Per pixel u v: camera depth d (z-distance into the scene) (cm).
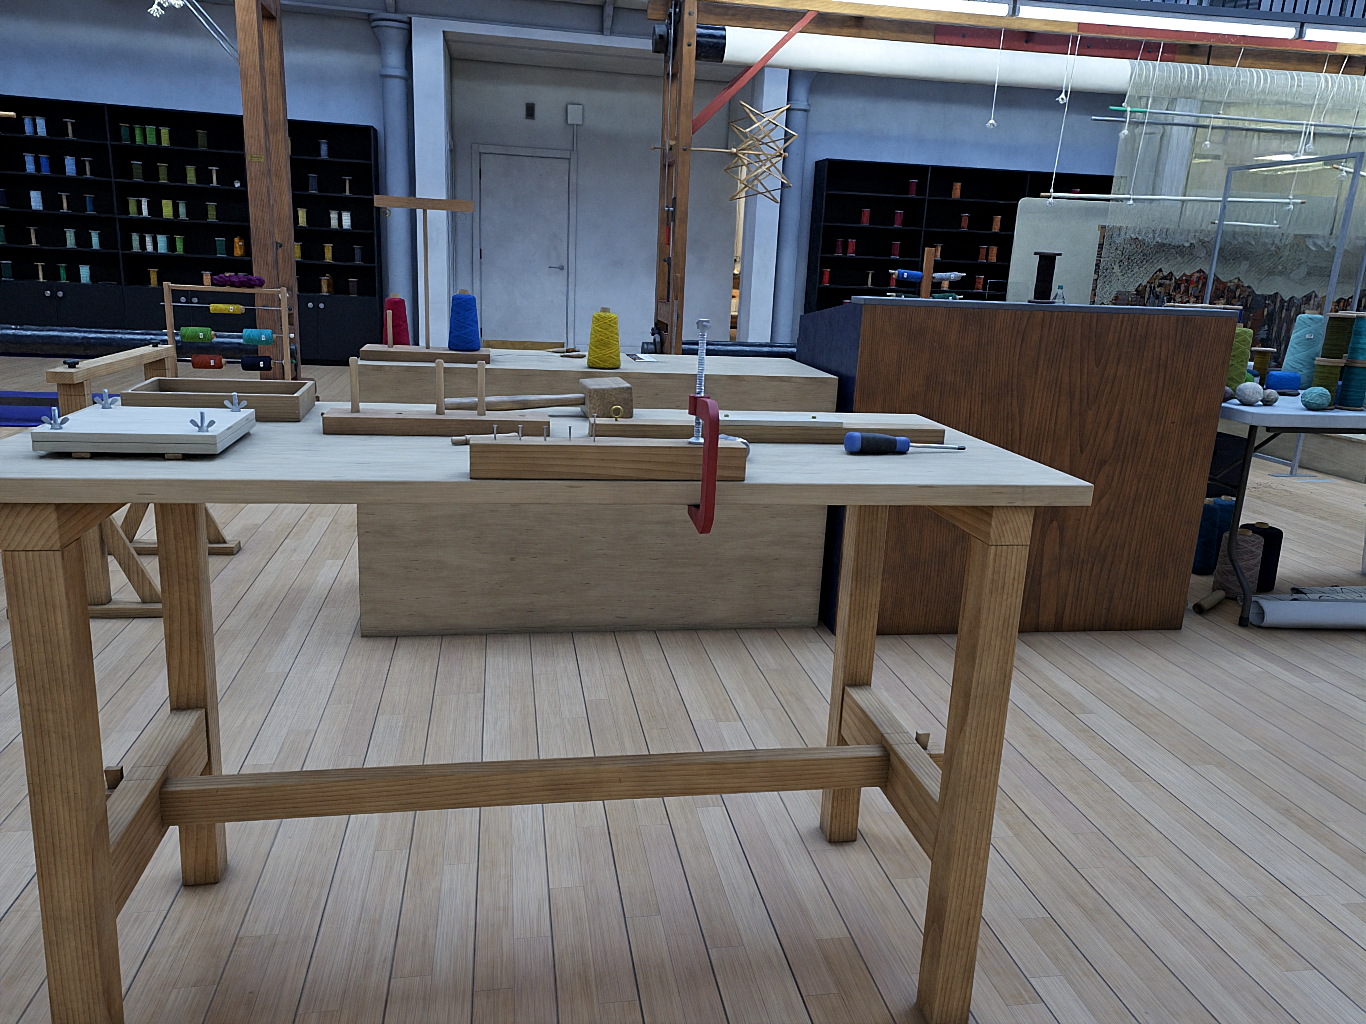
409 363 284.2
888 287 1001.3
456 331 292.9
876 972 166.9
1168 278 701.1
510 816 206.7
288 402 151.3
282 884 182.3
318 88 893.0
